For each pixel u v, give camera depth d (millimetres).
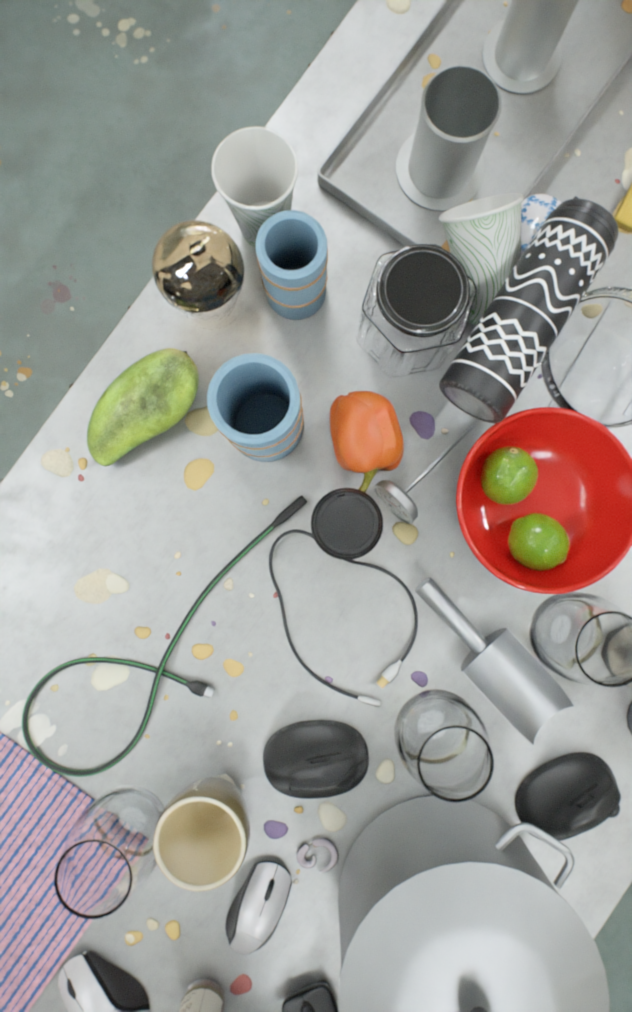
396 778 650
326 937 642
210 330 671
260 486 663
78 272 1550
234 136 571
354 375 669
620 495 612
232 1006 639
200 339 671
